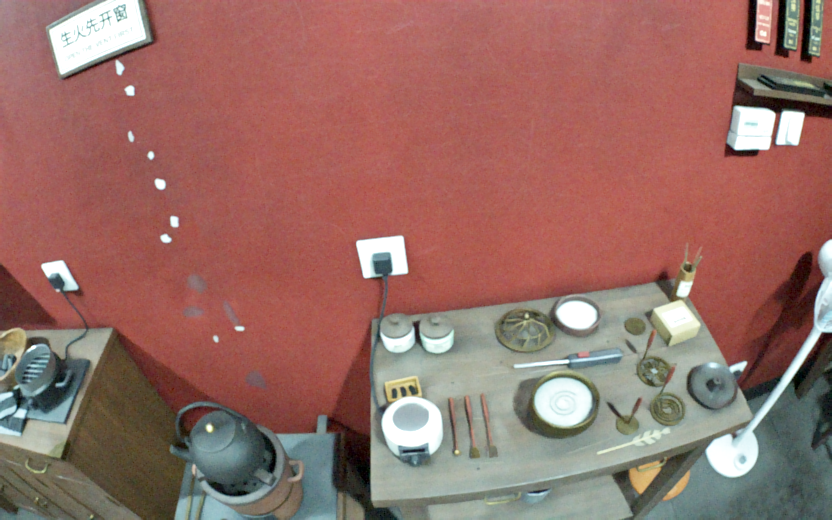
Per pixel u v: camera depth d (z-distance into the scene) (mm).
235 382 1114
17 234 797
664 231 863
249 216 810
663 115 703
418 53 644
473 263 895
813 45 548
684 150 746
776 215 844
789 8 513
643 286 940
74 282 887
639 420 685
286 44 624
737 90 660
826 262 785
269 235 837
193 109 675
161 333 998
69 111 644
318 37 621
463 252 878
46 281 888
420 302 954
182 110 674
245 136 714
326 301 943
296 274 897
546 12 602
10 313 960
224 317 966
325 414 1207
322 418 1200
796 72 616
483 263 896
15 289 903
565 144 743
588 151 751
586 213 831
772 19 557
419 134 728
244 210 801
